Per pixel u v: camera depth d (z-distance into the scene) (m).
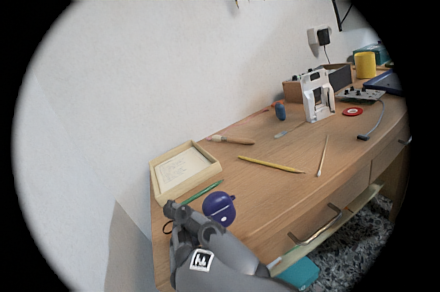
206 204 0.259
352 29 0.773
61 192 0.380
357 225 0.840
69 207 0.384
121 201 0.656
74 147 0.530
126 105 0.563
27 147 0.324
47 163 0.374
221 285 0.108
